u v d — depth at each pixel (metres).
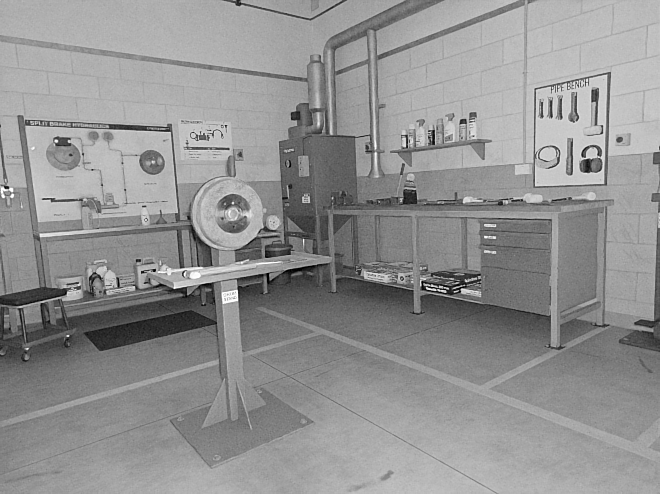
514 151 3.711
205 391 2.482
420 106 4.429
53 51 4.025
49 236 3.565
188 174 4.818
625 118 3.067
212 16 4.866
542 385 2.368
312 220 5.096
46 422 2.231
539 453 1.786
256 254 4.700
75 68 4.133
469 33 3.922
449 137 4.030
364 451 1.848
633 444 1.823
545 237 2.817
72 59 4.115
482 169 3.962
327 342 3.176
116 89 4.346
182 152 4.750
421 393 2.336
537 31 3.465
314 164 4.851
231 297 2.073
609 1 3.072
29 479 1.783
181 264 4.756
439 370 2.613
